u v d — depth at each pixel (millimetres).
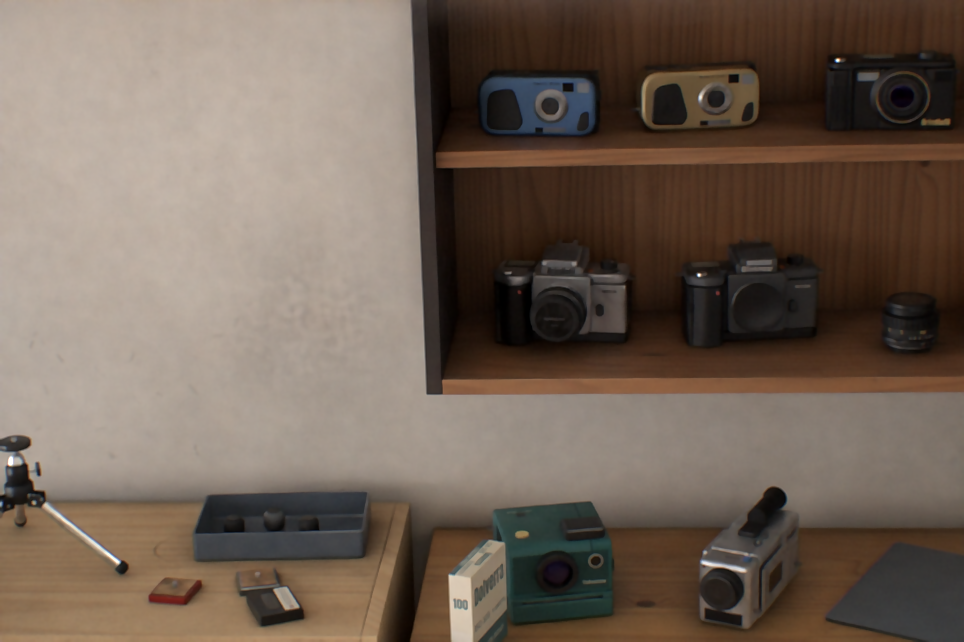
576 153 2015
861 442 2342
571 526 2150
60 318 2374
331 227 2311
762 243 2166
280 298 2344
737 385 2066
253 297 2346
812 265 2162
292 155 2288
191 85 2272
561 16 2201
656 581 2249
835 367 2085
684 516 2390
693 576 2258
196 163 2300
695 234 2266
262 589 2161
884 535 2348
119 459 2426
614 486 2385
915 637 2087
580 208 2268
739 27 2189
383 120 2266
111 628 2094
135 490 2438
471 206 2277
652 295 2293
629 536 2371
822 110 2158
